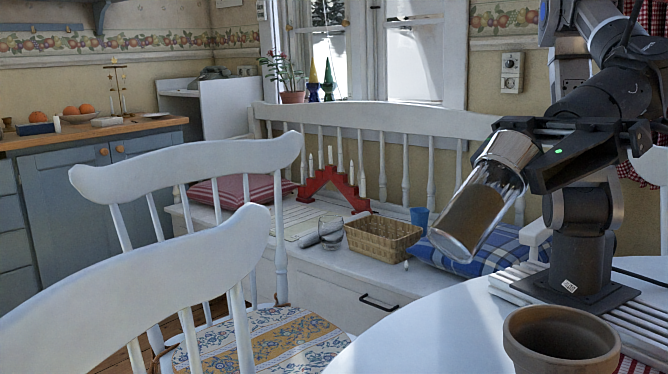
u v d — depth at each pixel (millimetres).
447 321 759
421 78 2332
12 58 2300
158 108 2856
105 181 1148
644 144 423
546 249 1525
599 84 488
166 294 637
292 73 2579
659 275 875
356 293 1662
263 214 781
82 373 523
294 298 1903
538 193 428
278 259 1441
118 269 581
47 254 2125
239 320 744
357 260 1703
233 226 739
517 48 1820
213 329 1314
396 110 2064
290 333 1278
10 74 2316
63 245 2173
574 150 422
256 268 2019
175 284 650
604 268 746
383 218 1837
